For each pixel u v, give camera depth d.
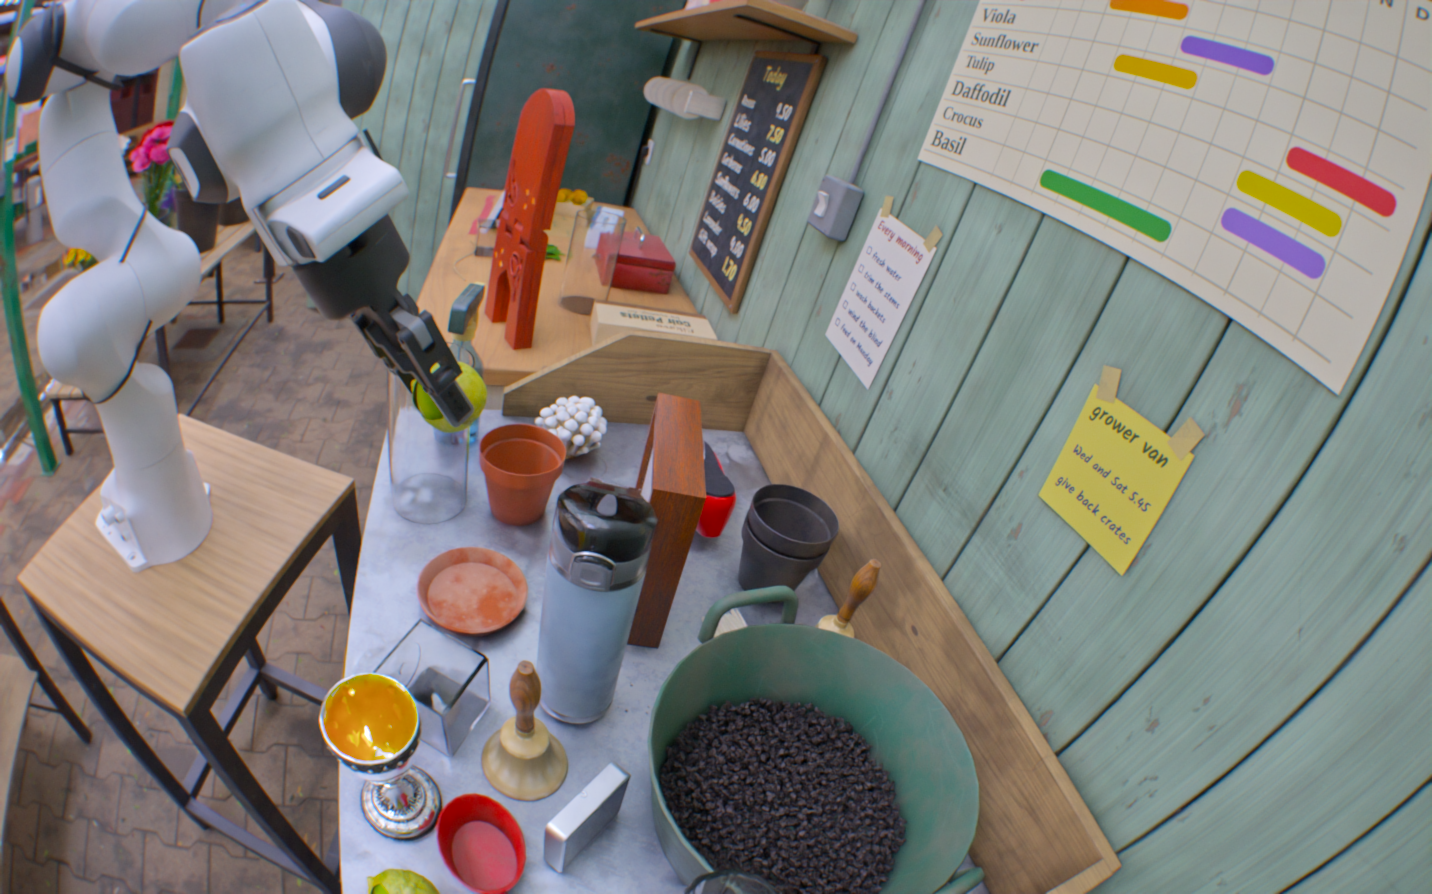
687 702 0.558
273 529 0.643
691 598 0.756
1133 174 0.437
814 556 0.745
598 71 1.746
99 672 0.874
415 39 1.906
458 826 0.431
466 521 0.724
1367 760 0.251
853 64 0.839
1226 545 0.383
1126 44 0.411
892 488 0.765
